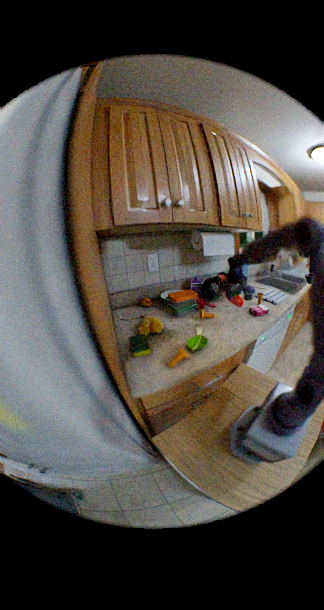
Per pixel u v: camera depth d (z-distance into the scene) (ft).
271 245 0.803
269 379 1.365
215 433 0.925
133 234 2.636
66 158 0.525
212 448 0.755
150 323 2.027
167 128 1.246
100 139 1.108
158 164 1.456
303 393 0.379
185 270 3.273
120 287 2.853
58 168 0.429
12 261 0.199
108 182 1.402
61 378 0.303
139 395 1.109
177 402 1.572
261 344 1.854
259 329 1.650
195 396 1.727
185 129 1.326
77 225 0.588
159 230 2.609
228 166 1.787
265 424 0.541
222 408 1.216
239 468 0.406
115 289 2.827
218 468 0.497
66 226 0.668
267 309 1.948
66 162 0.544
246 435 0.556
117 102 0.785
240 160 1.816
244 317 2.020
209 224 2.066
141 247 2.768
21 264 0.237
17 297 0.210
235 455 0.582
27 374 0.180
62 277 0.537
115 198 1.450
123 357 1.541
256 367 2.228
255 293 2.855
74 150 0.429
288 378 2.773
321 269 0.406
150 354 1.565
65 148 0.454
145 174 1.462
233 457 0.567
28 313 0.244
